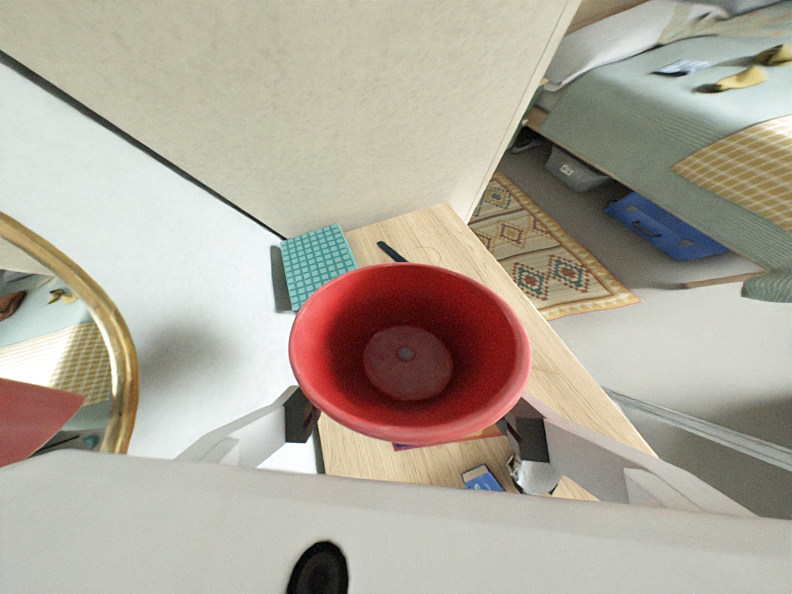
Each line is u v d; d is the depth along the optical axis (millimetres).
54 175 171
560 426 57
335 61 211
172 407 177
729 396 788
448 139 334
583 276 1093
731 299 908
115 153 226
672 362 869
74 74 183
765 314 861
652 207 1013
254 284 349
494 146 370
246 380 255
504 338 78
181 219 269
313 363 90
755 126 659
